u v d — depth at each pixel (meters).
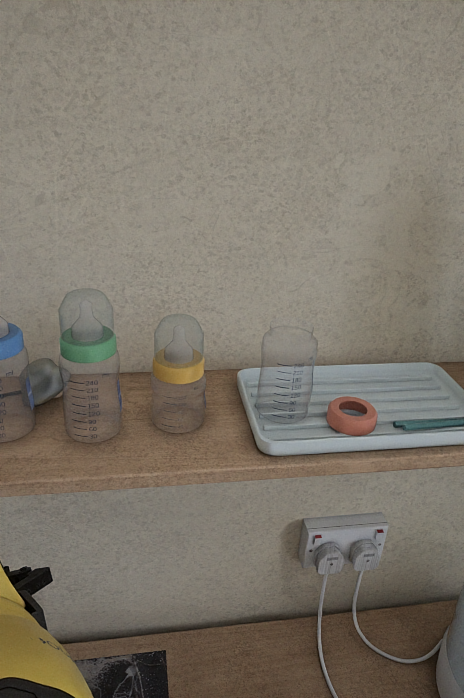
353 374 0.793
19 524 0.873
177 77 0.619
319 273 0.758
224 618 1.057
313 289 0.768
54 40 0.584
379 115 0.674
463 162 0.719
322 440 0.626
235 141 0.661
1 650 0.234
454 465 0.659
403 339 0.830
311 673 0.959
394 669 0.974
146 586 0.983
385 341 0.826
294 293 0.766
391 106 0.671
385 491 0.971
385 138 0.688
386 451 0.649
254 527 0.959
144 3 0.582
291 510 0.955
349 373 0.792
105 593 0.974
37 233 0.672
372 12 0.621
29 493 0.577
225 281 0.741
